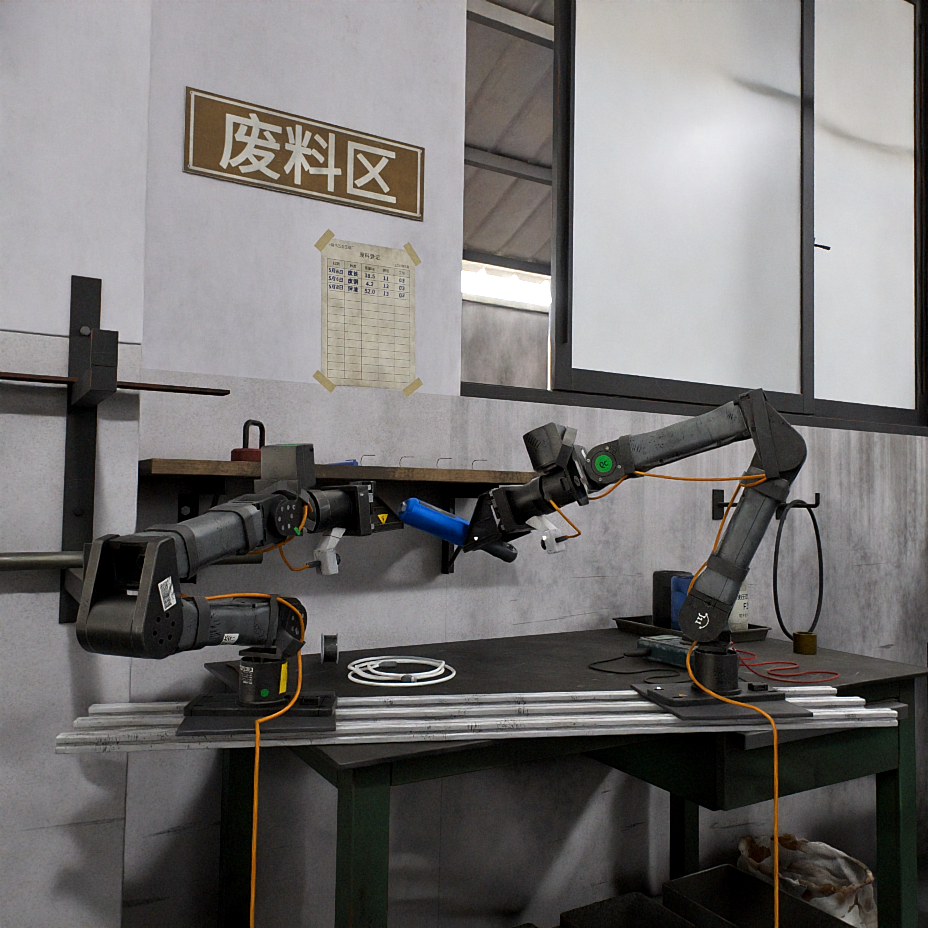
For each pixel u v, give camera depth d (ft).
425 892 5.741
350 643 5.514
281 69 5.391
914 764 5.135
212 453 5.093
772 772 4.486
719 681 3.833
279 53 5.388
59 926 3.869
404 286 5.793
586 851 6.457
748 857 6.707
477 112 11.739
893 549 8.583
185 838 4.947
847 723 3.754
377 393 5.668
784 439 3.729
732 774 4.331
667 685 4.162
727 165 8.160
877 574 8.434
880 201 9.610
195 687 5.001
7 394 3.823
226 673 4.687
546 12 10.394
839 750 4.776
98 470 4.008
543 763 6.276
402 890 5.654
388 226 5.749
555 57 7.132
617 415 6.750
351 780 3.278
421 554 5.803
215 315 5.127
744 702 3.830
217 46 5.185
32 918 3.814
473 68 11.003
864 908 6.318
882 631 8.447
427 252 5.899
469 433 6.031
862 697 4.898
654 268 7.628
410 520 4.318
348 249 5.586
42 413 3.893
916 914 5.096
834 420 8.782
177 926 4.911
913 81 10.009
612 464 4.106
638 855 6.723
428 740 3.438
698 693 3.858
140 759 4.833
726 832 7.236
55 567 3.789
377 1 5.758
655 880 6.806
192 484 5.027
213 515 3.259
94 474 3.980
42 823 3.845
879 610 8.432
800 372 8.626
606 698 4.038
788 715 3.656
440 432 5.909
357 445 5.582
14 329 3.846
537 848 6.225
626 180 7.485
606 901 5.471
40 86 3.932
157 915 4.857
